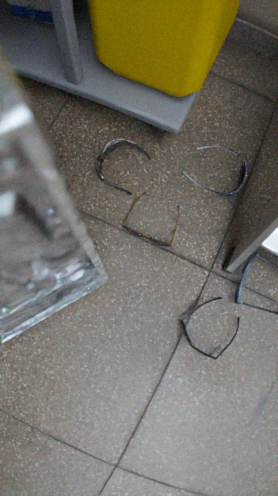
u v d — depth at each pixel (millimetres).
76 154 1141
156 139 1153
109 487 944
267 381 1011
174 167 1135
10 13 1077
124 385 1009
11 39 1050
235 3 785
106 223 1099
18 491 932
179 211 1078
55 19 755
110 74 1020
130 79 1009
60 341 1032
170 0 631
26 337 1032
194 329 1041
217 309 1052
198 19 653
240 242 1025
